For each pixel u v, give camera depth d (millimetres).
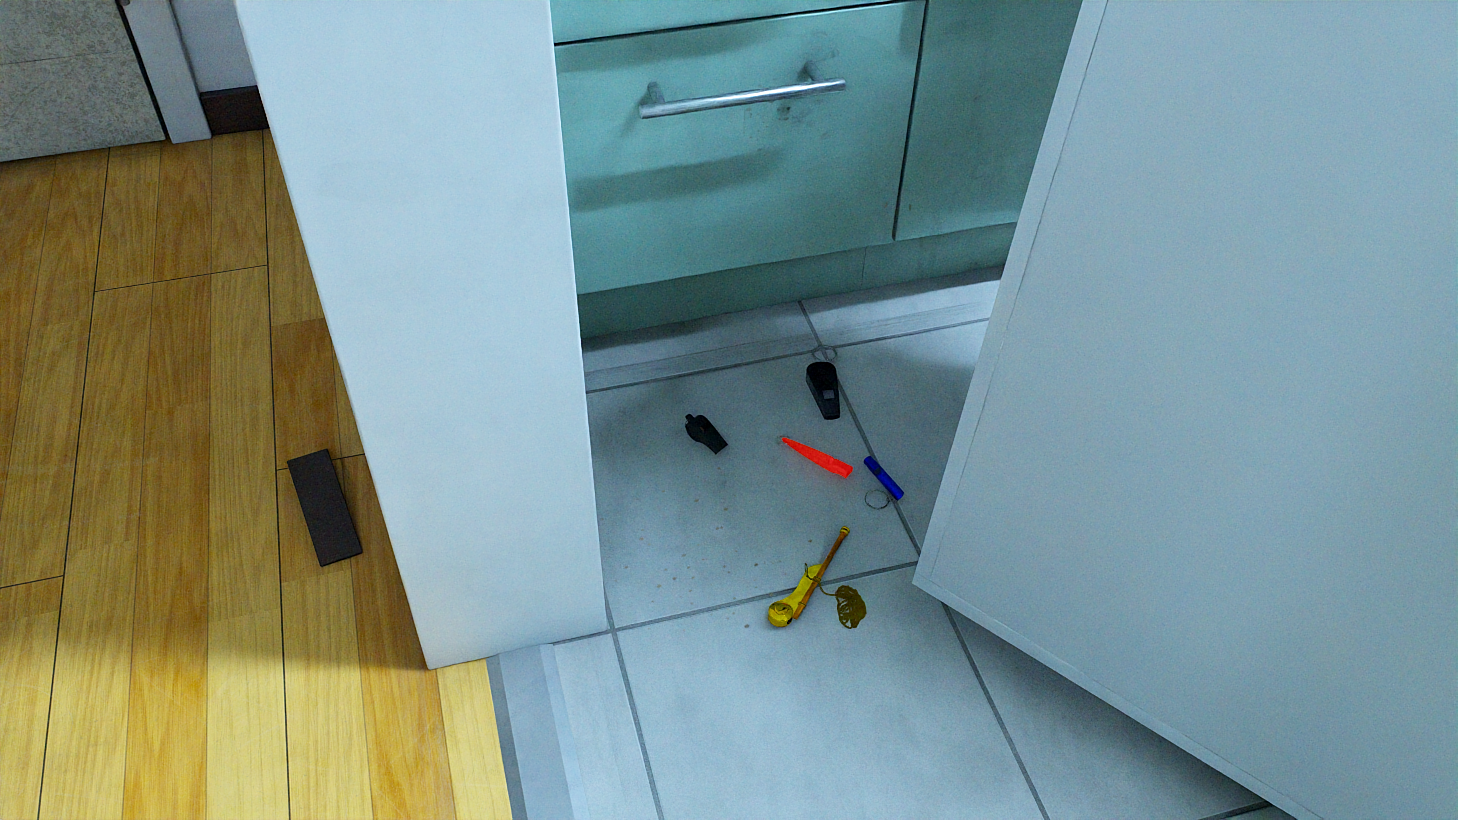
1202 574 902
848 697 1070
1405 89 667
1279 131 718
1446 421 738
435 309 797
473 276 787
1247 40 705
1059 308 869
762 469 1248
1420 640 818
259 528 1185
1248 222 756
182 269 1444
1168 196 780
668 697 1067
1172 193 777
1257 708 929
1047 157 818
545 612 1065
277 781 1008
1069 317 868
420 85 683
